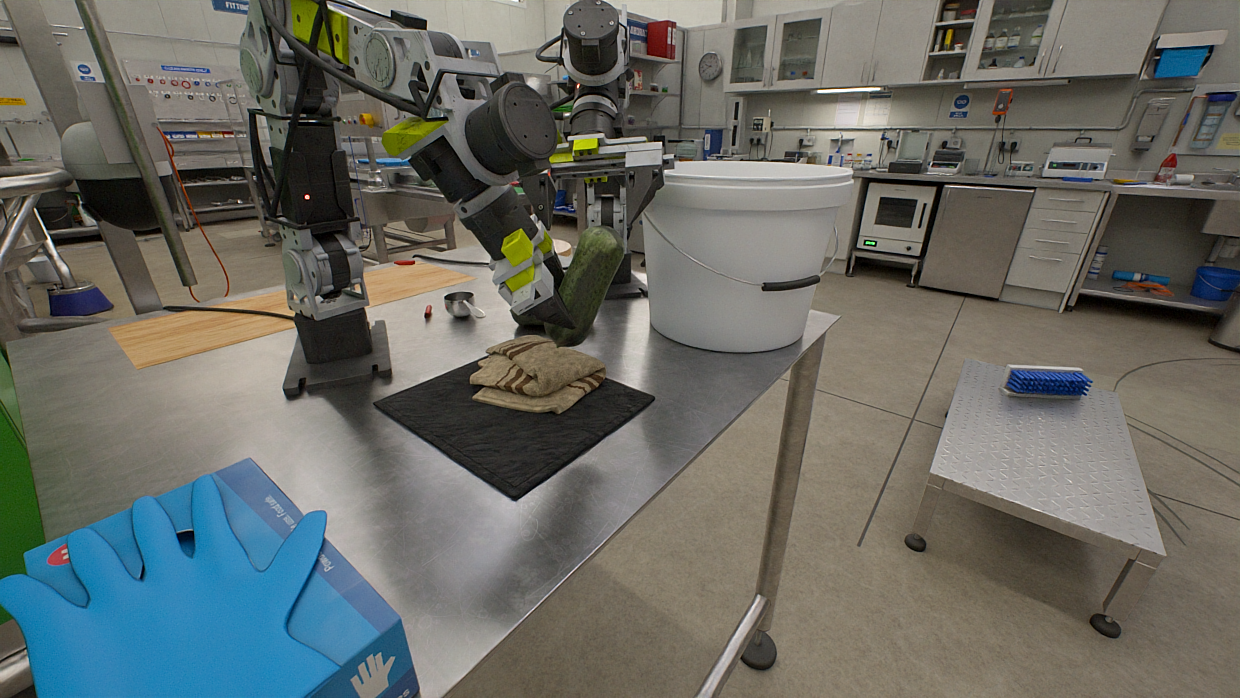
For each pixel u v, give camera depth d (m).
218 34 6.467
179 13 6.137
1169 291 3.364
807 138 4.797
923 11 3.755
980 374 2.012
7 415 0.895
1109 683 1.175
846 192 0.661
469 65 0.405
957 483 1.406
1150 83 3.368
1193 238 3.468
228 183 6.571
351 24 0.420
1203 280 3.258
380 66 0.403
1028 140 3.847
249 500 0.351
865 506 1.724
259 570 0.296
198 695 0.229
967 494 1.398
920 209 3.929
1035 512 1.304
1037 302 3.647
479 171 0.402
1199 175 3.350
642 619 1.326
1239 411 2.307
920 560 1.509
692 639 1.275
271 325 0.831
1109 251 3.758
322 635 0.258
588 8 0.532
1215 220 3.013
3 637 0.968
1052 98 3.690
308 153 0.571
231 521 0.333
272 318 0.861
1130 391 2.481
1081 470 1.448
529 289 0.434
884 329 3.240
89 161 1.624
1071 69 3.363
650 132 5.258
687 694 1.151
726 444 2.060
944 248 3.820
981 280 3.735
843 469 1.910
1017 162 3.685
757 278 0.674
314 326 0.655
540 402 0.581
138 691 0.230
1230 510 1.709
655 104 5.210
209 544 0.310
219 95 6.610
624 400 0.599
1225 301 3.232
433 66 0.375
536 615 1.336
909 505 1.729
